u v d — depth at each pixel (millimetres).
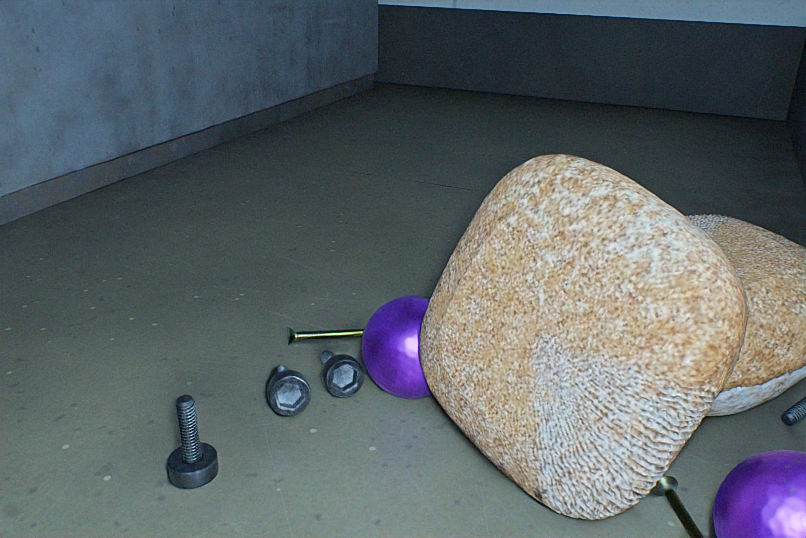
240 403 290
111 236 451
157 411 284
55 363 315
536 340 224
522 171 238
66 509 234
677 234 205
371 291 386
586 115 808
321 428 276
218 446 265
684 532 230
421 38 931
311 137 692
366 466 256
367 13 873
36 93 465
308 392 280
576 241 216
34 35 456
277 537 225
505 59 897
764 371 258
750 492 198
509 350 231
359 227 474
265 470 253
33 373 307
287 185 553
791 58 773
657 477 211
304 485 247
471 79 925
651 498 244
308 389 280
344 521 232
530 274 227
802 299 259
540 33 869
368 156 633
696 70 815
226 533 226
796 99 734
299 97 765
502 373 232
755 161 643
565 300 218
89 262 414
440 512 236
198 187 544
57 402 288
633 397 204
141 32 539
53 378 304
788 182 586
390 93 906
